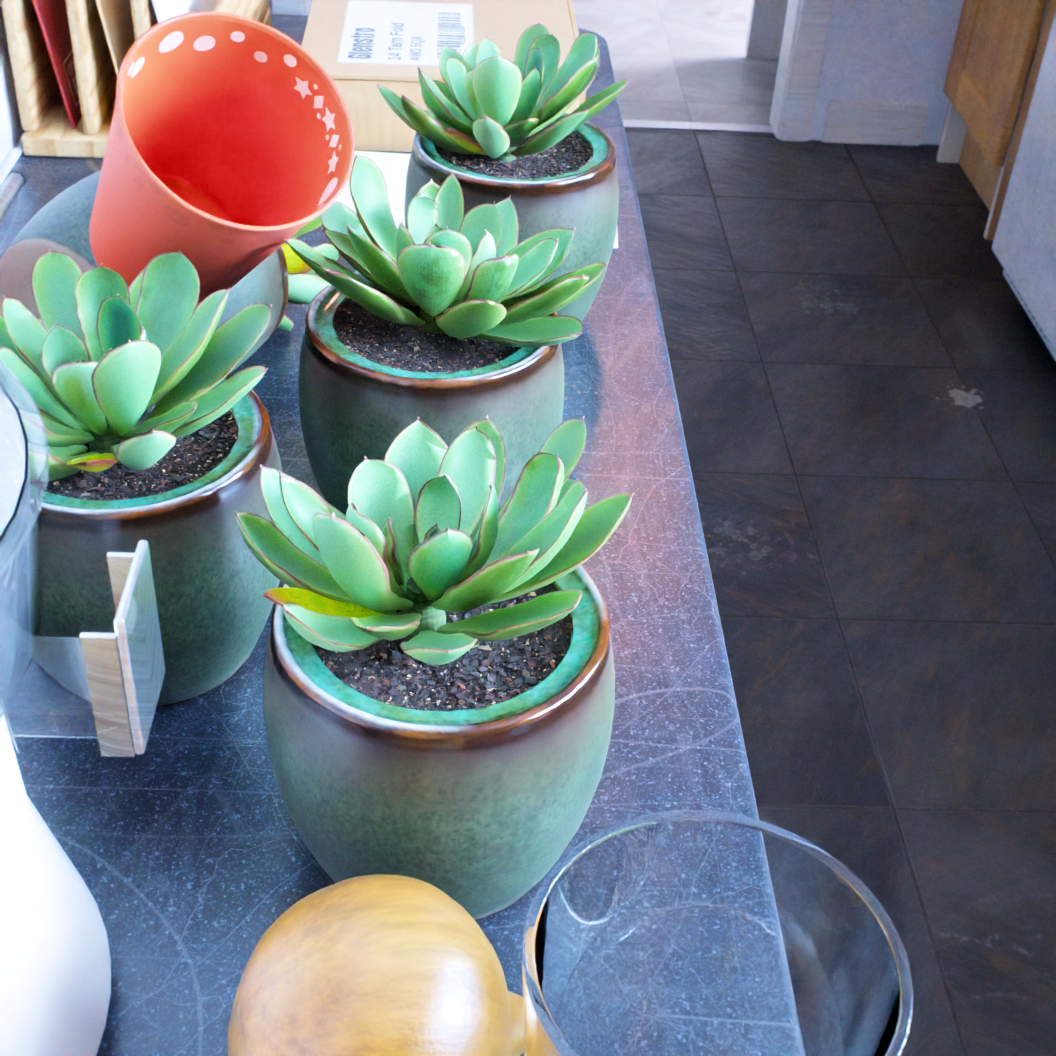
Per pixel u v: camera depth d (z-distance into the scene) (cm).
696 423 227.7
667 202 292.9
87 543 41.5
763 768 169.1
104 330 44.0
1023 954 149.8
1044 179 239.9
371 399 48.4
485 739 35.3
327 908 32.7
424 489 38.4
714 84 347.7
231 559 43.8
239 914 40.8
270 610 48.1
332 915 32.4
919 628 190.5
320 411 50.1
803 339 250.6
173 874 41.8
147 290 45.0
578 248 62.8
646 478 58.8
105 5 78.0
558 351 51.1
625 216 78.4
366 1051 30.4
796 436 226.0
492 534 36.7
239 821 43.5
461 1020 31.3
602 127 88.3
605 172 62.6
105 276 45.3
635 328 68.6
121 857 42.2
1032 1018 143.7
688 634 51.2
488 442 39.9
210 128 53.3
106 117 82.9
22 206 75.9
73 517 41.1
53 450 43.4
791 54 311.0
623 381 64.7
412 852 37.1
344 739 35.7
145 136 52.8
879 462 221.3
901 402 235.5
